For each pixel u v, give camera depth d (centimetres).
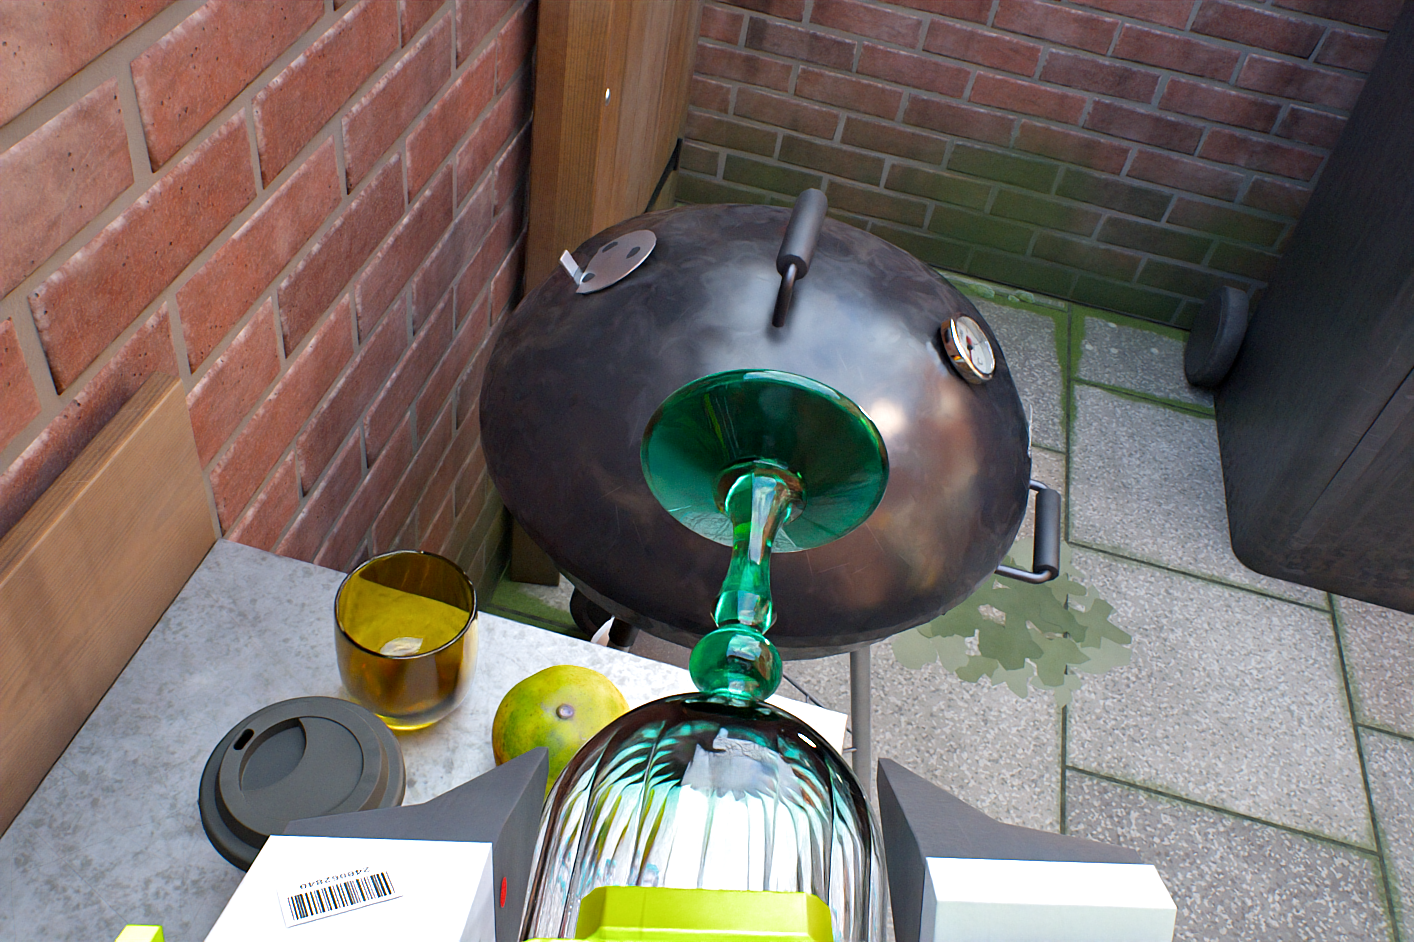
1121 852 20.5
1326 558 200.3
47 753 64.9
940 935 19.0
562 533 92.2
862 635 92.0
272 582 76.3
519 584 182.8
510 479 95.7
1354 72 214.0
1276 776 177.2
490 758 69.7
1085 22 218.7
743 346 91.5
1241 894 162.7
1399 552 195.6
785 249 90.6
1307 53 213.5
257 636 73.3
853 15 227.8
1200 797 172.8
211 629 73.2
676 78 221.8
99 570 65.2
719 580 88.4
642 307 94.2
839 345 92.8
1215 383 235.0
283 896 18.6
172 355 72.8
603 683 67.4
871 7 226.0
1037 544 107.3
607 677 74.8
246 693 70.5
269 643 73.1
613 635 112.4
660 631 96.5
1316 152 225.0
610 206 192.9
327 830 20.7
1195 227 240.3
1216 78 220.0
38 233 57.9
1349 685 191.9
